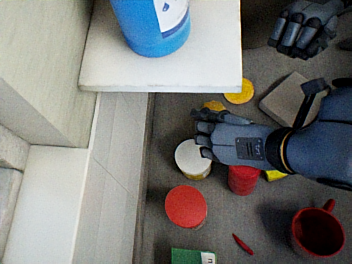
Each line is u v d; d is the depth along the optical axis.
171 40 0.418
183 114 0.880
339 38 0.845
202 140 0.604
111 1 0.387
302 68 0.840
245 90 0.844
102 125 0.546
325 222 0.655
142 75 0.442
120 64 0.460
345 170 0.405
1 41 0.312
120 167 0.641
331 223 0.632
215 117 0.594
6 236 0.440
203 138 0.603
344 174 0.405
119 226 0.632
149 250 0.759
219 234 0.732
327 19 0.545
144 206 0.795
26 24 0.351
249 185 0.670
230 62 0.412
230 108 0.849
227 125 0.562
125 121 0.676
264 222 0.716
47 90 0.393
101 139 0.541
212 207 0.760
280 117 0.774
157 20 0.380
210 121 0.649
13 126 0.437
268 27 0.826
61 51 0.427
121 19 0.401
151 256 0.753
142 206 0.775
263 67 0.872
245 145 0.535
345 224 0.672
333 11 0.557
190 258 0.666
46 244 0.420
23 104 0.362
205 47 0.432
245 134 0.538
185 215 0.683
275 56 0.875
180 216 0.685
